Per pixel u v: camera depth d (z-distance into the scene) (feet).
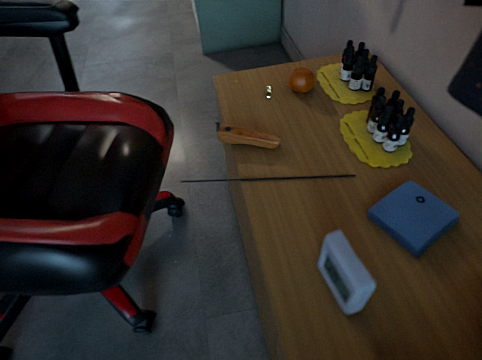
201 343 2.709
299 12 4.710
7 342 2.829
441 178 1.994
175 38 6.178
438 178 1.995
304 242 1.780
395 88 2.596
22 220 1.868
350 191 1.978
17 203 2.011
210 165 4.002
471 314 1.491
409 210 1.789
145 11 7.069
